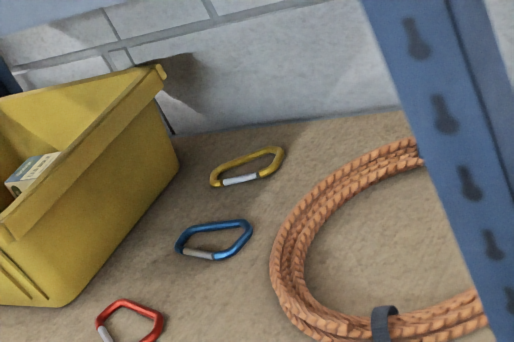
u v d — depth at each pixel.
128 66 1.131
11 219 0.781
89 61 1.165
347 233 0.751
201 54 1.045
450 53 0.310
